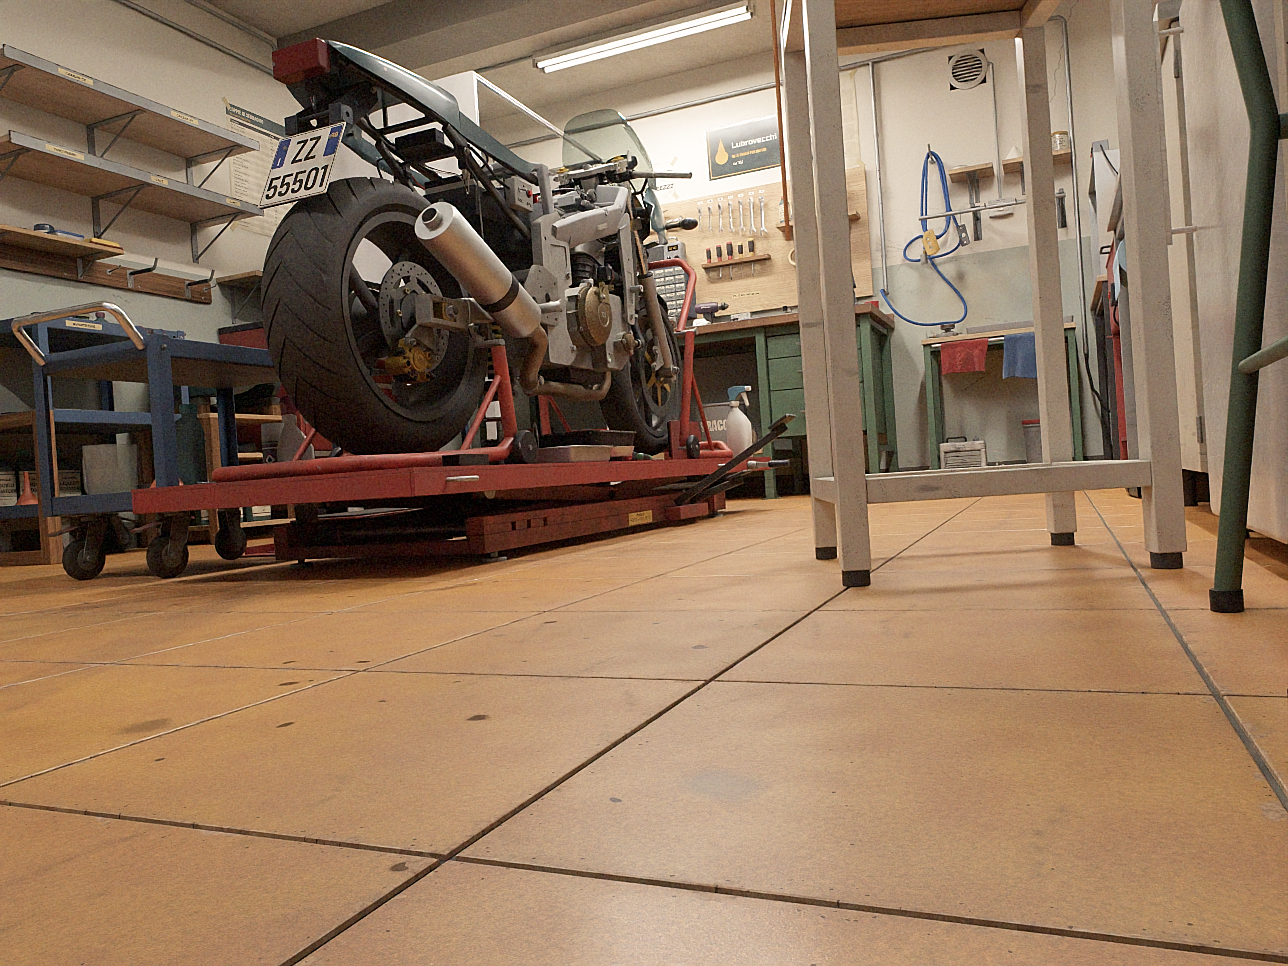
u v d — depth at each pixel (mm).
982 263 4852
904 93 4982
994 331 4501
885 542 1801
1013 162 4612
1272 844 364
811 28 1188
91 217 3772
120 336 3351
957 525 2111
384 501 2368
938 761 489
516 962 312
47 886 403
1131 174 1163
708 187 5433
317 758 572
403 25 4446
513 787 493
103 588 1943
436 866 403
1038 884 344
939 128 4917
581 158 5753
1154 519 1162
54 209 3632
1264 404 1030
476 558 2083
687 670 756
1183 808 405
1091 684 626
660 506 2764
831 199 1188
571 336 2666
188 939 345
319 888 382
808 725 573
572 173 3099
